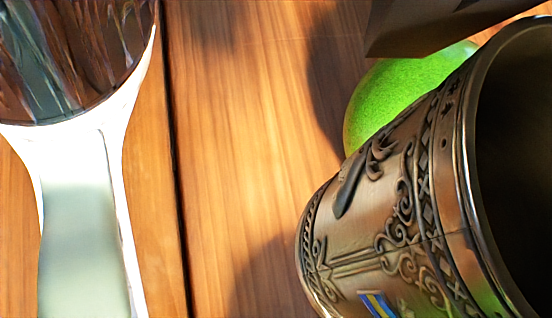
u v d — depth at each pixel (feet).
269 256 0.744
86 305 0.473
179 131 0.802
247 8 0.901
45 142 0.609
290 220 0.767
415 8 0.293
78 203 0.612
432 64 0.673
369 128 0.680
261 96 0.839
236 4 0.902
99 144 0.641
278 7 0.908
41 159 0.630
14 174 0.749
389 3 0.290
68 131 0.569
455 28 0.321
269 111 0.830
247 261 0.738
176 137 0.800
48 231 0.560
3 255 0.704
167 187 0.766
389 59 0.705
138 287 0.638
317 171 0.800
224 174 0.784
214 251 0.739
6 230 0.717
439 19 0.308
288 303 0.722
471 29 0.324
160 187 0.765
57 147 0.626
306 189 0.787
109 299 0.480
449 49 0.689
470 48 0.703
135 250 0.727
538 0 0.294
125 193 0.756
